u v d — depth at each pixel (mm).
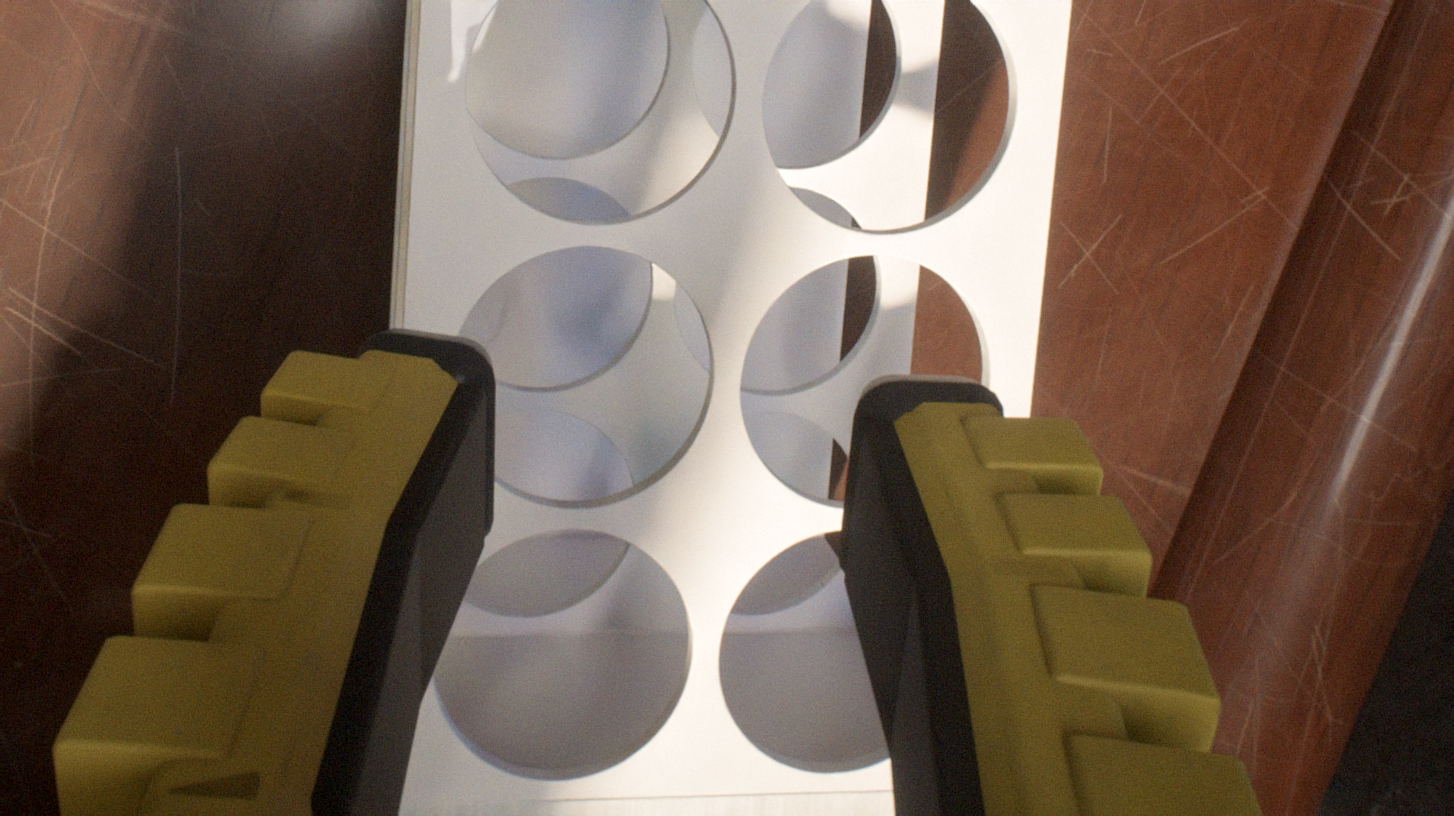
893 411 126
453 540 123
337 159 286
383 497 113
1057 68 209
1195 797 86
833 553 297
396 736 104
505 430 291
